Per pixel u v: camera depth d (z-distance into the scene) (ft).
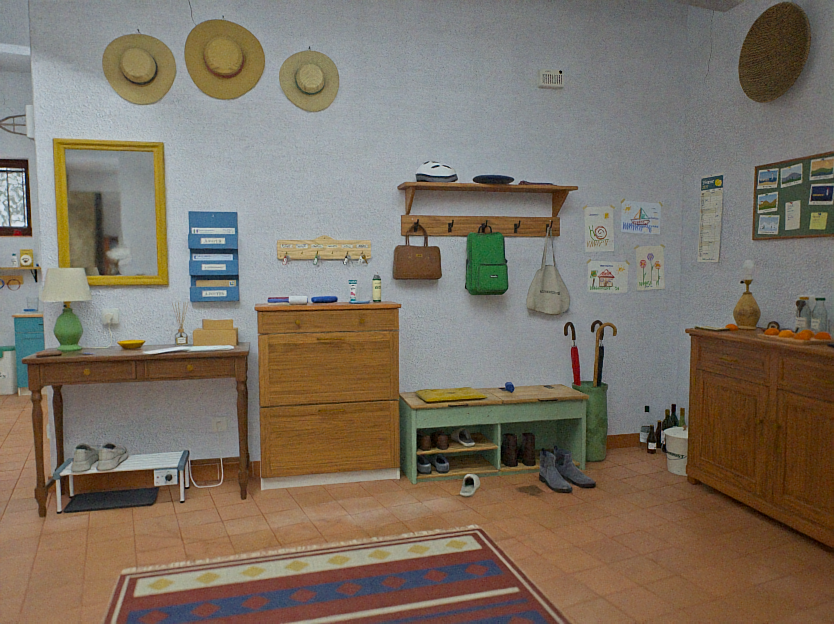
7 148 21.149
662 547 9.537
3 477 12.762
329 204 12.732
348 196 12.807
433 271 12.936
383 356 12.283
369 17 12.643
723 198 13.264
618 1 13.841
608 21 13.821
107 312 11.805
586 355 14.290
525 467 12.854
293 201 12.566
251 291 12.507
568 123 13.781
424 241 13.136
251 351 12.592
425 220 13.142
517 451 12.920
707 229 13.739
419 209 13.162
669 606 7.906
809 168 11.109
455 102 13.171
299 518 10.664
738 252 12.877
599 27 13.783
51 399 11.820
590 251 14.106
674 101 14.330
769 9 11.644
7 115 21.079
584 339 14.250
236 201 12.318
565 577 8.640
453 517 10.686
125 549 9.535
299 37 12.364
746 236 12.653
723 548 9.495
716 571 8.793
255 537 9.935
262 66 12.205
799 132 11.349
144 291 12.054
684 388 14.643
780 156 11.777
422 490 11.951
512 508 11.064
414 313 13.301
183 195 12.088
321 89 12.401
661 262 14.539
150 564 9.056
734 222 12.968
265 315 11.703
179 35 11.867
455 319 13.518
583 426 13.025
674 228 14.568
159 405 12.267
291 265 12.648
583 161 13.928
